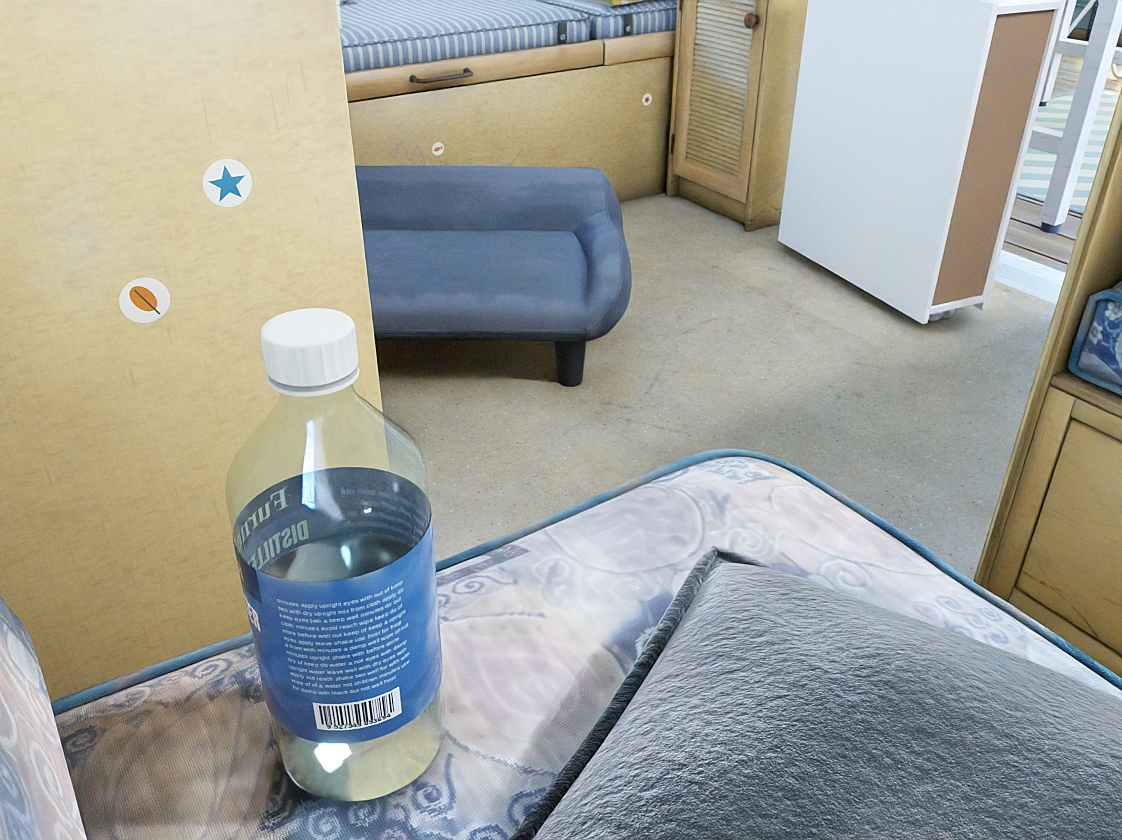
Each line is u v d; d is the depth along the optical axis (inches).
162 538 25.51
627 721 13.96
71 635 25.31
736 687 13.66
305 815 16.59
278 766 17.46
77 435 23.01
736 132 88.83
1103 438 39.93
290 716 15.72
